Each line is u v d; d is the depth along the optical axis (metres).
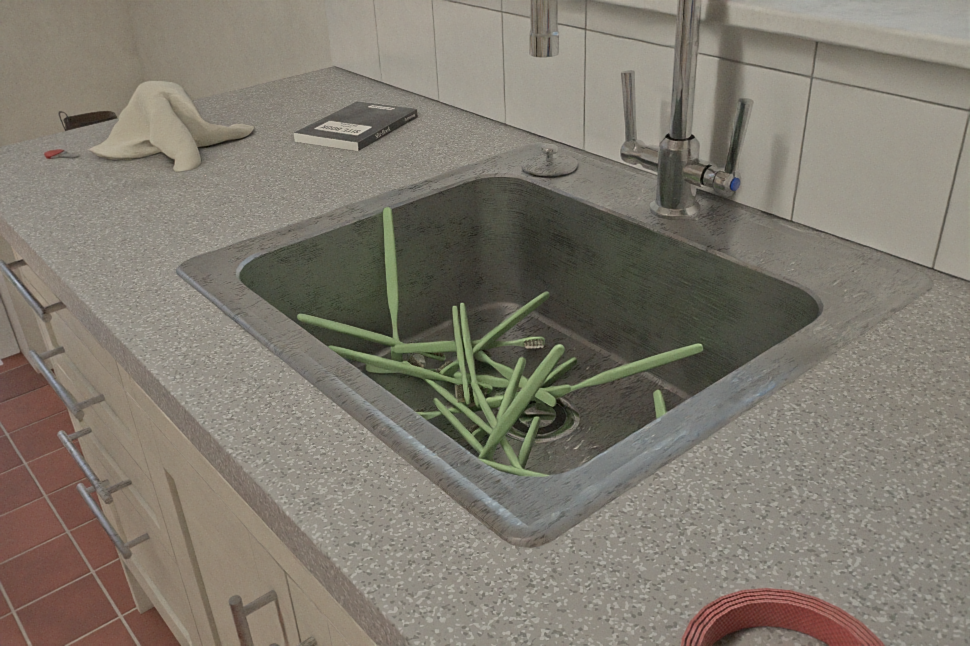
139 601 1.695
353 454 0.646
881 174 0.844
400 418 0.676
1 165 1.201
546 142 1.181
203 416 0.694
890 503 0.579
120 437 1.196
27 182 1.142
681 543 0.557
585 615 0.513
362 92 1.412
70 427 2.231
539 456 0.900
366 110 1.293
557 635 0.502
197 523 1.054
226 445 0.662
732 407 0.667
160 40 2.149
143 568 1.519
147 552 1.423
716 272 0.894
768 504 0.583
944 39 0.732
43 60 2.166
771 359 0.721
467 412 0.921
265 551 0.830
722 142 0.972
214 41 1.913
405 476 0.623
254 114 1.341
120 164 1.183
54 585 1.782
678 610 0.513
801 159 0.905
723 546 0.553
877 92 0.819
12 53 2.118
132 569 1.572
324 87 1.446
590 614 0.513
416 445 0.646
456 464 0.628
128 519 1.452
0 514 1.969
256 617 0.993
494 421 0.849
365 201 1.030
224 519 0.909
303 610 0.802
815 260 0.862
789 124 0.901
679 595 0.522
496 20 1.183
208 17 1.892
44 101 2.202
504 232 1.120
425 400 0.991
